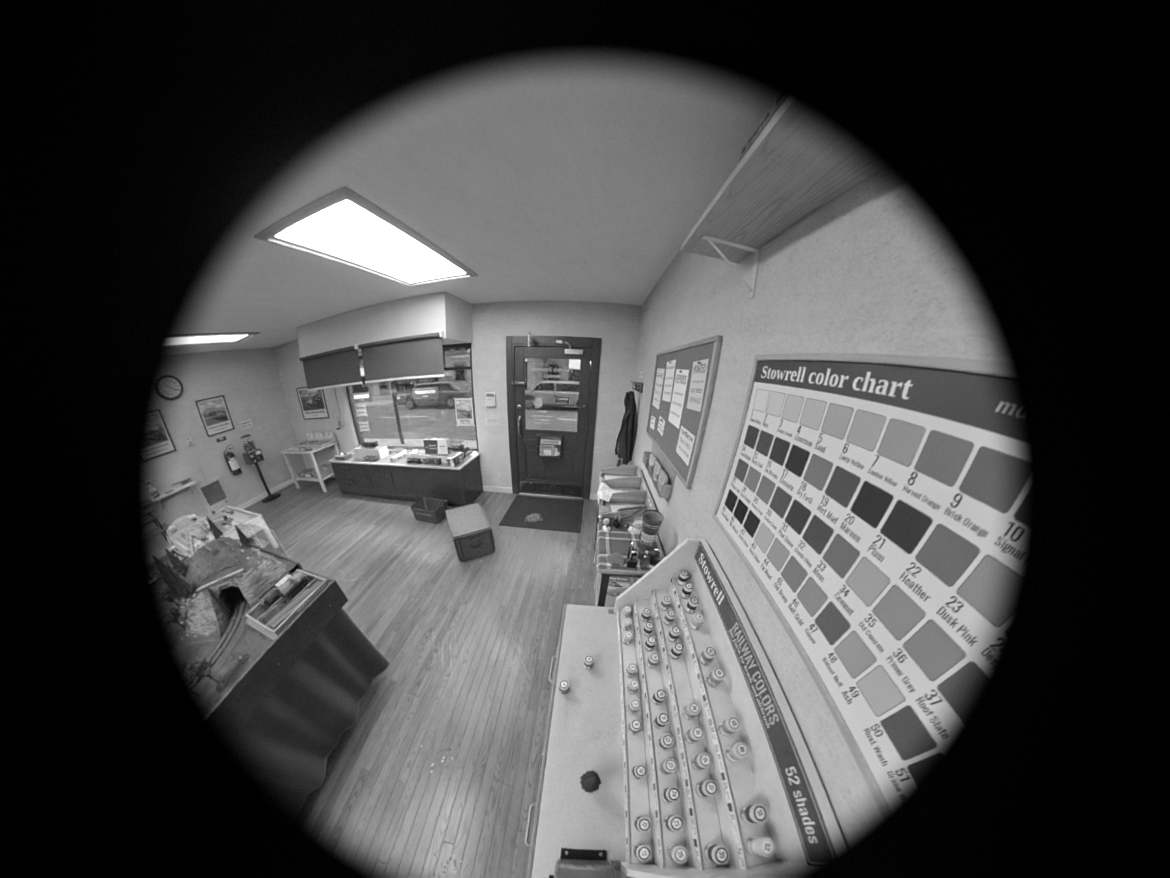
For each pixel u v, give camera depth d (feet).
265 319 4.664
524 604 6.352
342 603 3.131
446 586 6.557
